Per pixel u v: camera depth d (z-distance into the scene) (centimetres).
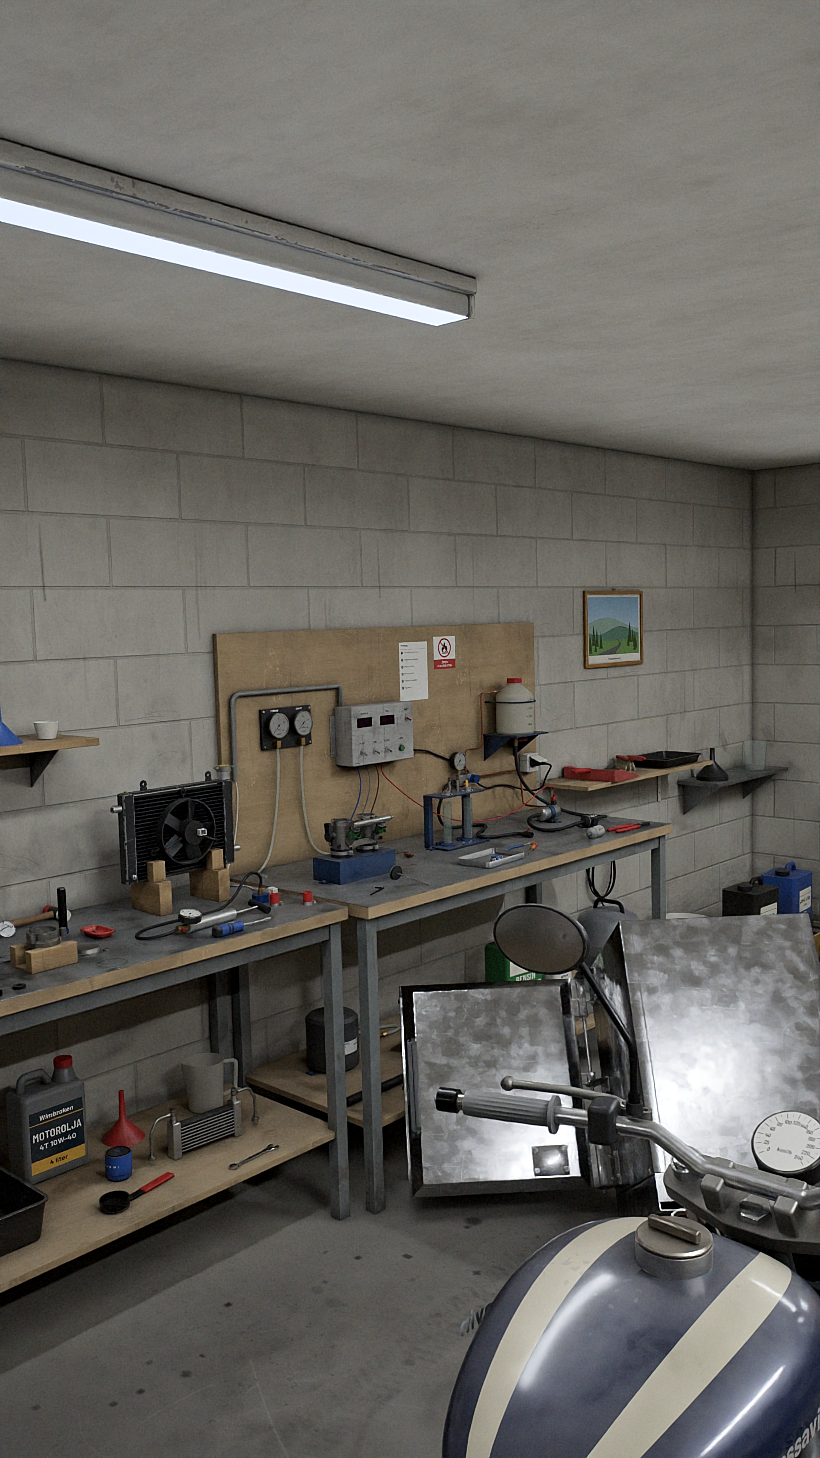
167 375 337.6
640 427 456.4
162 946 292.1
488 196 200.3
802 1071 298.9
